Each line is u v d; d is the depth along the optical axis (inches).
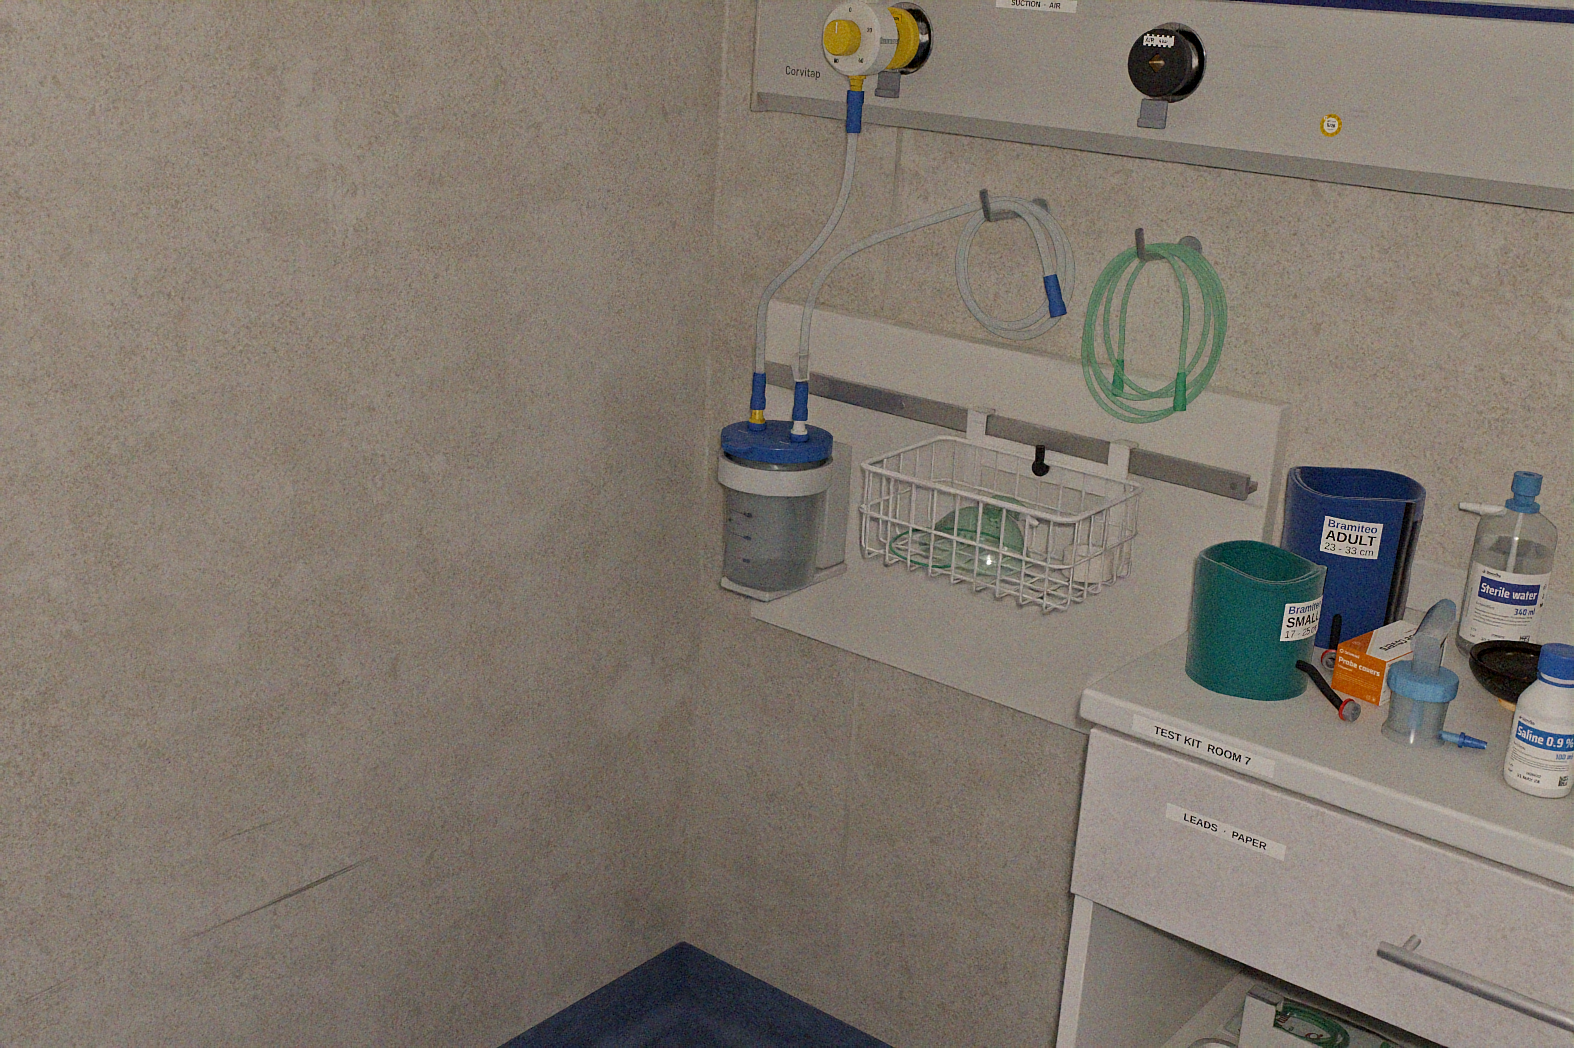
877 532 78.56
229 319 62.56
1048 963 79.03
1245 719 53.74
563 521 78.92
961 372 73.92
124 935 65.37
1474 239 60.74
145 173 58.62
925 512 76.64
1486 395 61.59
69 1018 64.32
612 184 76.23
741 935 91.35
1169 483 68.83
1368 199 62.77
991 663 76.10
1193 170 66.74
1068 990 58.91
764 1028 91.54
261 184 62.27
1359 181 59.93
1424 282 62.13
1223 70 61.49
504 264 72.36
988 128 68.37
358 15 63.79
